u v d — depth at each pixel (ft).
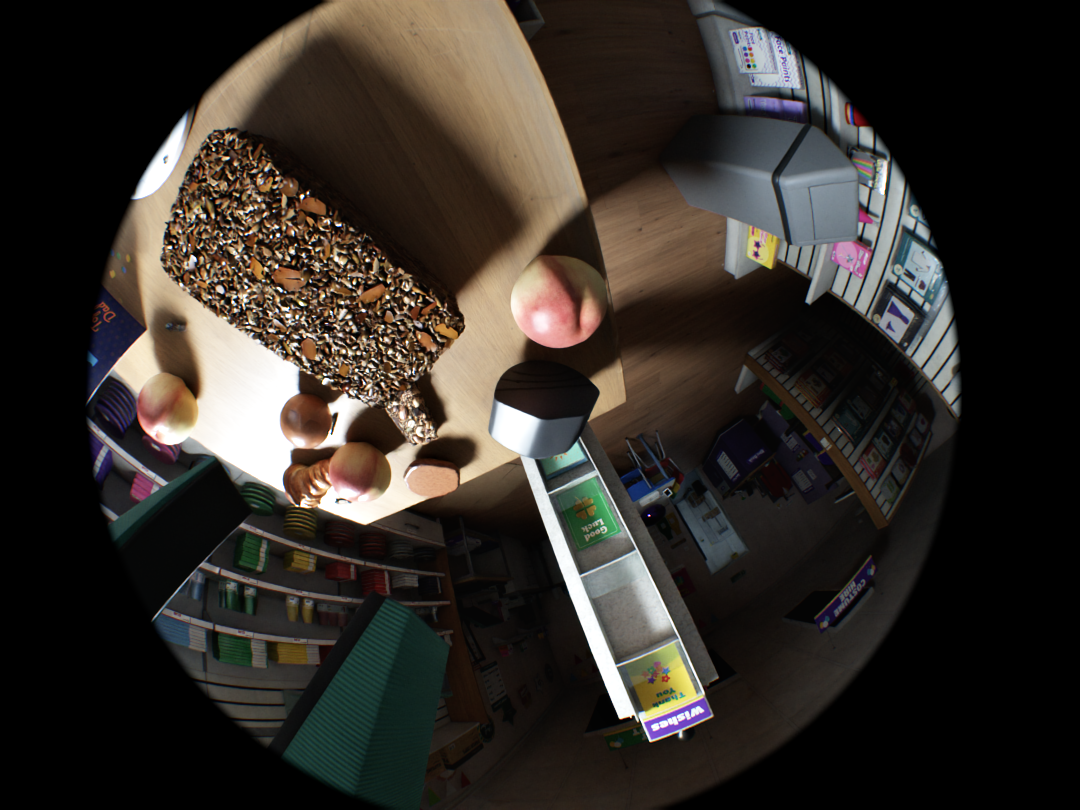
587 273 0.619
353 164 0.411
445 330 0.607
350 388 0.621
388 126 0.378
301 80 0.200
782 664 3.034
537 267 0.612
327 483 0.973
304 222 0.338
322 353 0.531
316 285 0.430
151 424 0.328
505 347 0.931
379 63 0.252
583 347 1.039
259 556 2.709
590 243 0.742
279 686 1.675
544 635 11.208
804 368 6.099
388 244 0.491
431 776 1.662
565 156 0.540
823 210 1.293
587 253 0.764
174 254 0.209
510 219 0.634
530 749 4.299
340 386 0.616
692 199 3.131
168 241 0.182
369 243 0.421
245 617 2.120
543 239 0.699
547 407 0.830
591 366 1.129
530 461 2.755
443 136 0.437
